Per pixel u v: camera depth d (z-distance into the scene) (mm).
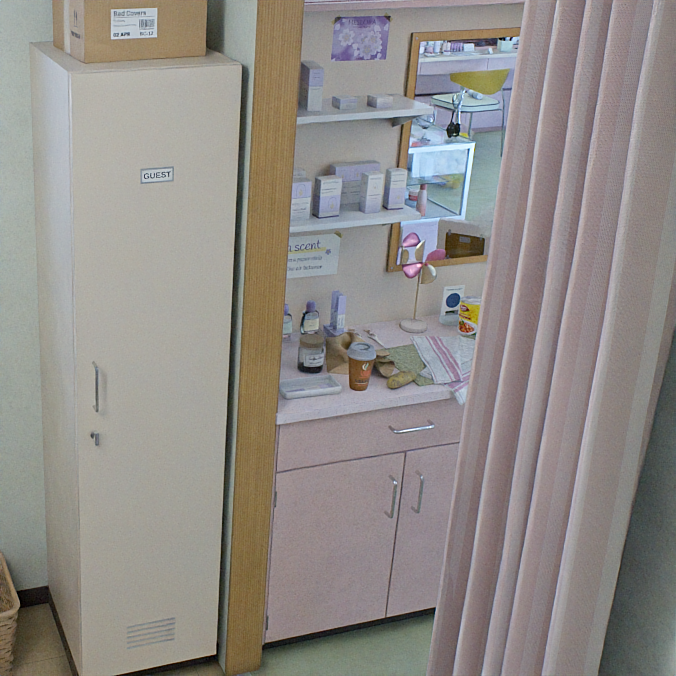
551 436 1182
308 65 2688
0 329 2836
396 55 2842
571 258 1134
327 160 2904
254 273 2456
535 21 1130
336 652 3016
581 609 1204
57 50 2445
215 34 2481
